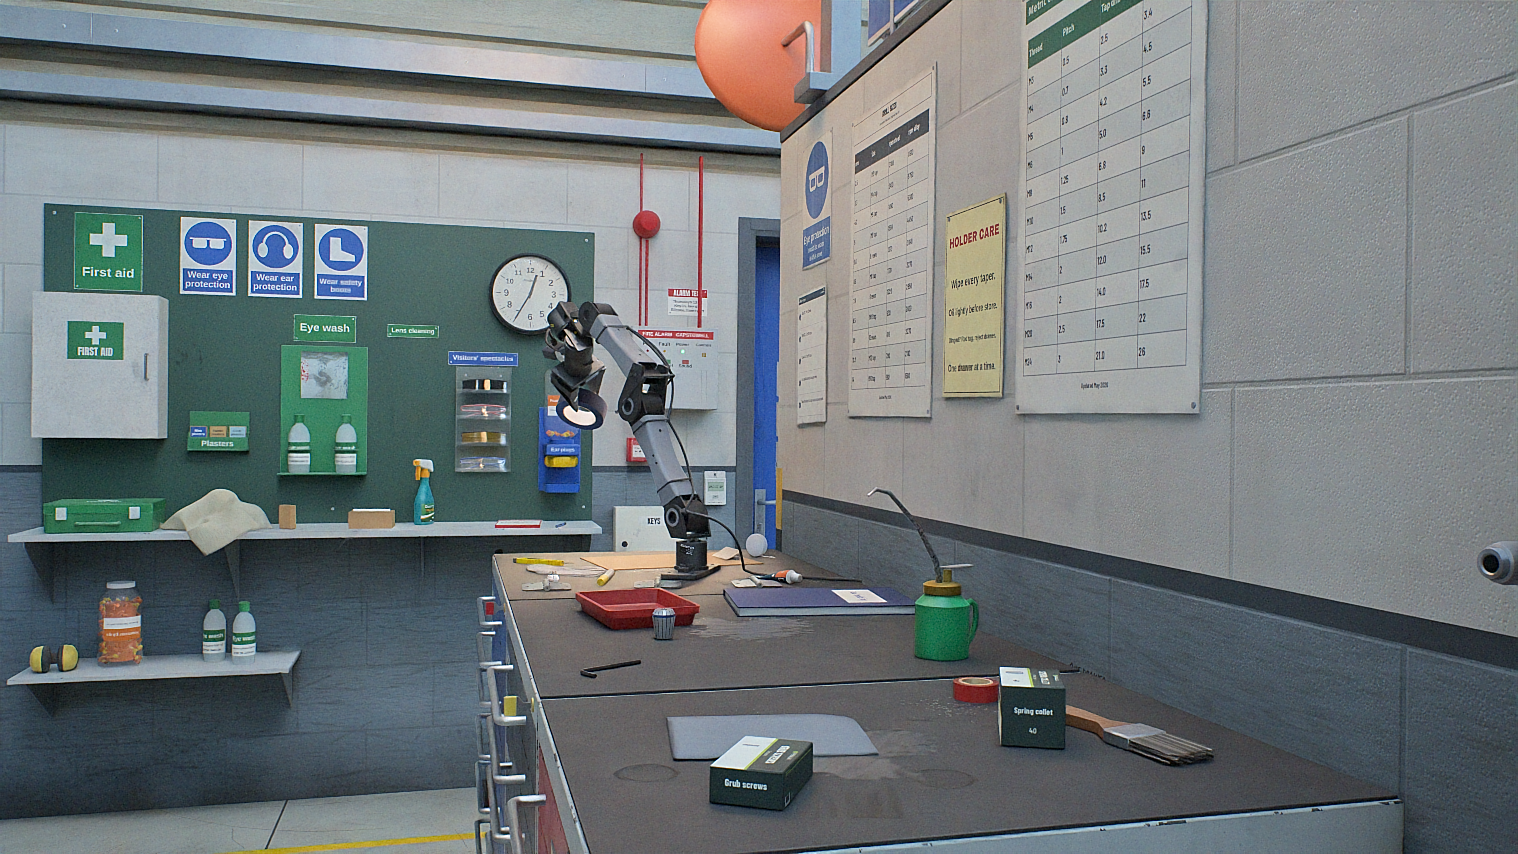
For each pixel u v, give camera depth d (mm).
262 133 3943
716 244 4345
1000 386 1688
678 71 4227
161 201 3851
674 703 1259
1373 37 1015
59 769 3784
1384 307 1001
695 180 4322
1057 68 1539
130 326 3692
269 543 3946
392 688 4053
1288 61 1119
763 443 4577
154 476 3837
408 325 4041
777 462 2887
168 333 3845
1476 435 910
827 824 882
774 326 4586
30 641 3760
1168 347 1295
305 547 3976
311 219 3958
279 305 3934
